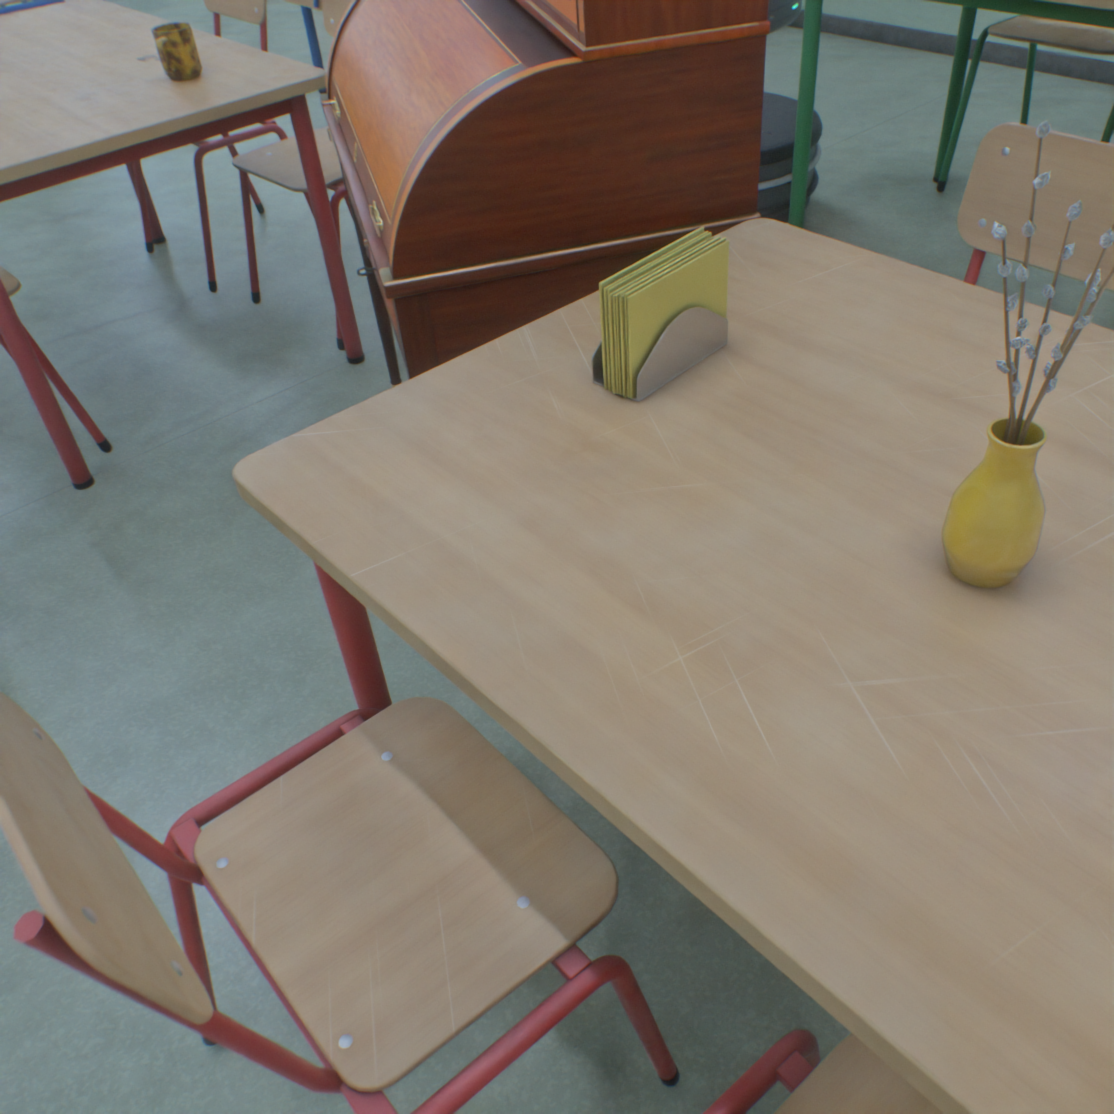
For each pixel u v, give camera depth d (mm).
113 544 1972
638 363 1025
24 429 2314
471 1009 842
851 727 709
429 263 1307
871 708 721
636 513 906
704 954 1267
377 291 2149
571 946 890
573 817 1432
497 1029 1213
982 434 962
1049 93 3574
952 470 923
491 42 1342
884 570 829
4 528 2033
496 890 924
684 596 821
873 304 1168
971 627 774
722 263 1060
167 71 2014
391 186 1342
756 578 831
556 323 1182
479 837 968
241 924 915
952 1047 543
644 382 1035
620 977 894
